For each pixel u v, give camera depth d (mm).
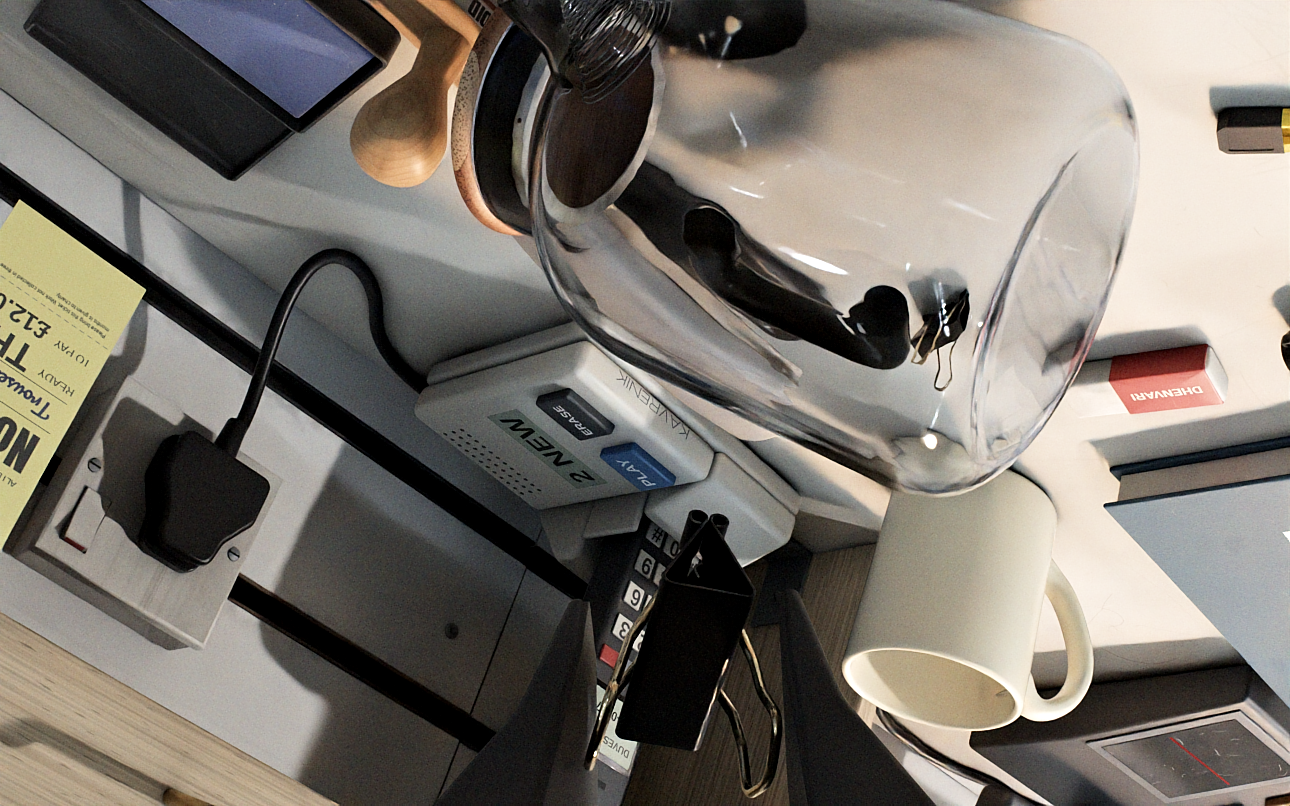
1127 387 572
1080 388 582
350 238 682
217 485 642
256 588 710
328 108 580
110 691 480
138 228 707
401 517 769
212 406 714
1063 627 690
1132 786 823
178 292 714
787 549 790
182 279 717
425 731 752
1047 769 839
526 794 187
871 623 640
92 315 481
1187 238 512
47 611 642
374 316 715
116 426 642
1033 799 983
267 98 593
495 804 186
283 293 681
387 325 736
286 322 683
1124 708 777
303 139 630
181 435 638
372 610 748
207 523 635
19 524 642
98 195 697
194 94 622
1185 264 523
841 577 763
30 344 466
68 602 649
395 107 491
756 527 716
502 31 454
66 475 632
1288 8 420
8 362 460
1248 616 665
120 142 676
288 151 641
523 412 691
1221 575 644
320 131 621
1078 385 582
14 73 656
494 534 822
